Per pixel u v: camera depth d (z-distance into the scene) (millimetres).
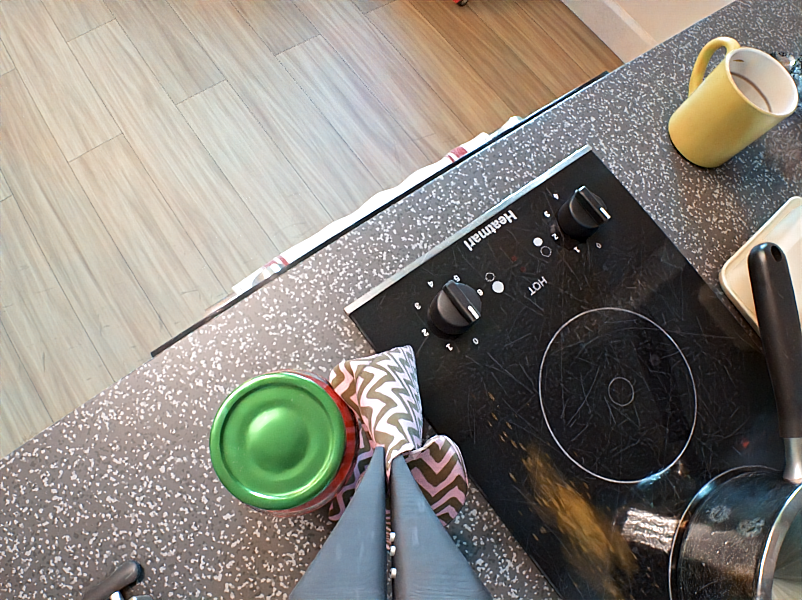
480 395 381
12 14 1482
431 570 130
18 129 1362
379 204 624
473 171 447
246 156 1423
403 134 1510
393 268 410
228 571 329
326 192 1419
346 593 121
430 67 1602
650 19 1558
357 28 1616
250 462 205
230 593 324
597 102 492
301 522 344
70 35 1481
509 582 348
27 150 1346
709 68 532
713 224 465
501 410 380
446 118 1547
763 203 483
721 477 385
